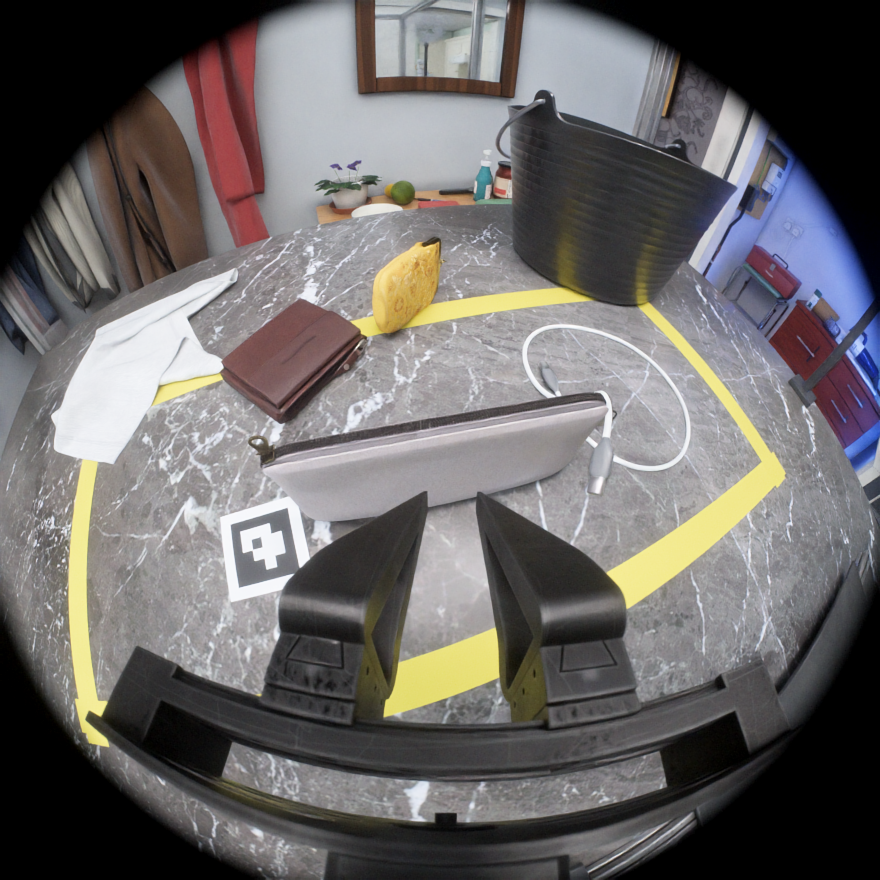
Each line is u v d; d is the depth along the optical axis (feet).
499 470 0.717
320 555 0.252
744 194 3.244
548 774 0.169
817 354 3.372
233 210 2.107
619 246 1.025
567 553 0.256
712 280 5.392
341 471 0.560
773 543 0.756
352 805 0.445
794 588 0.663
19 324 0.924
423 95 2.024
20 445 0.844
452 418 0.546
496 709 0.583
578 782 0.472
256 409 0.964
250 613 0.665
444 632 0.674
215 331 1.167
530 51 1.672
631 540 0.785
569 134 0.742
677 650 0.624
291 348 0.939
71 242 1.440
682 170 0.648
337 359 0.988
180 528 0.755
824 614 0.586
